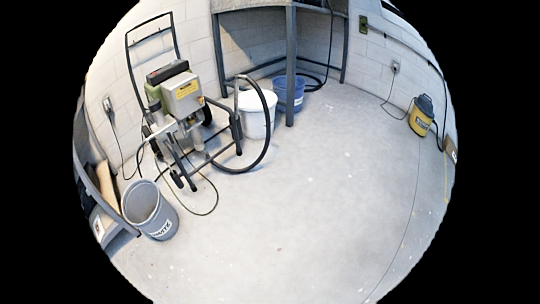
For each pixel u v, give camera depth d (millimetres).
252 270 590
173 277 517
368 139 1117
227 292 502
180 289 472
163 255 599
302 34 1758
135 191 654
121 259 472
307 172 951
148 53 843
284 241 686
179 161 726
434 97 957
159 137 677
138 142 1101
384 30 1033
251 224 753
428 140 1079
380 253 553
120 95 816
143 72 893
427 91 1020
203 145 943
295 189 879
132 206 625
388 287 340
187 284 505
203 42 1146
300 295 483
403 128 1205
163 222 601
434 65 684
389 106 1464
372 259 543
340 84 1761
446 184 668
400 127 1215
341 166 965
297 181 913
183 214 782
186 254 626
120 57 658
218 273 572
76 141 493
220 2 881
